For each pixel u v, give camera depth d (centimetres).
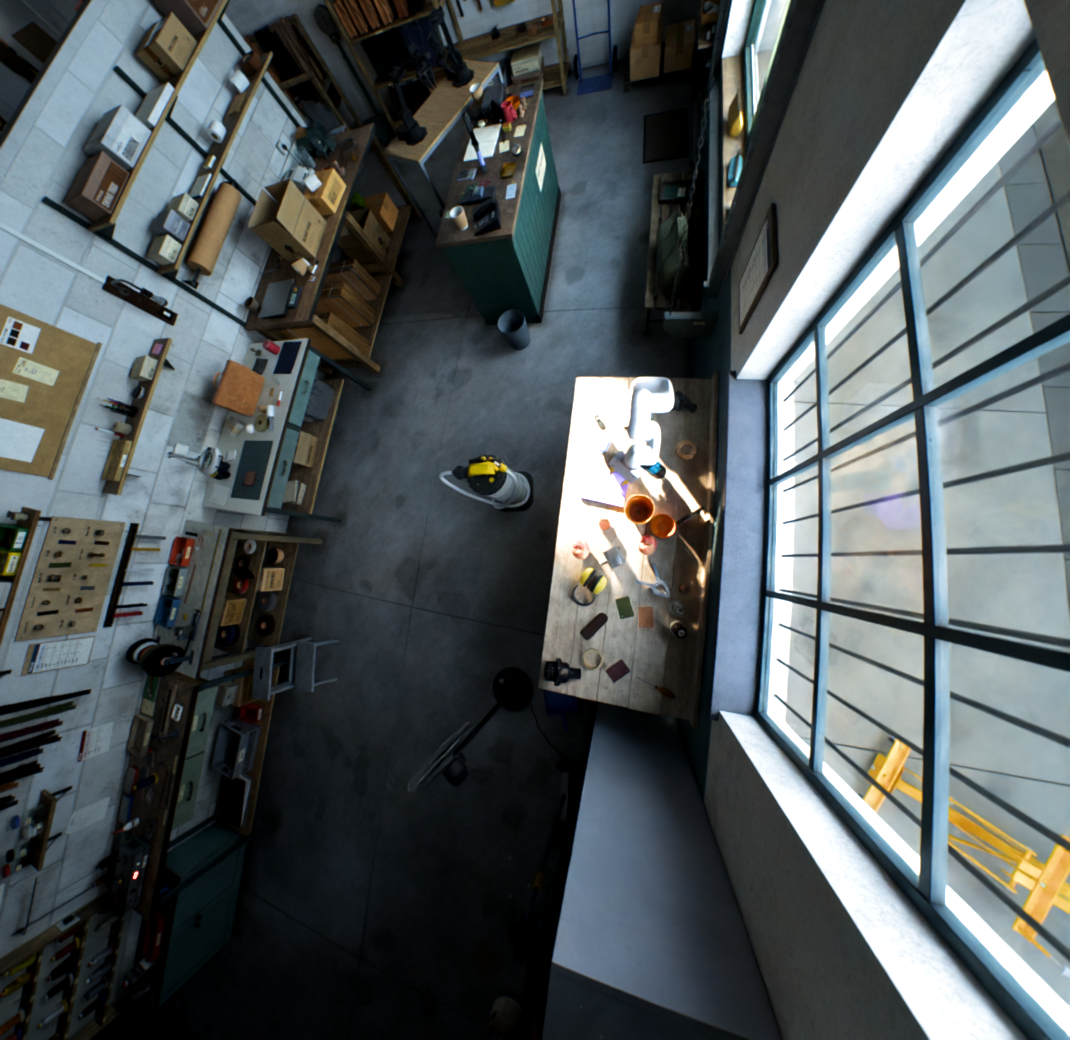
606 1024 57.1
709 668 131.1
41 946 168.0
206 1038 251.3
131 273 198.9
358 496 312.2
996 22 37.5
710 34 191.9
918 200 57.4
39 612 173.7
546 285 302.3
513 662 250.2
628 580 160.6
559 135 339.5
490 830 231.3
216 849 248.0
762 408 127.7
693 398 168.8
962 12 37.4
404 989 223.3
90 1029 189.4
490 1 308.7
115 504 204.0
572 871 82.2
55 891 180.8
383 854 245.9
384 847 246.7
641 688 150.3
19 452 163.1
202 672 260.0
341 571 301.9
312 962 242.6
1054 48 27.5
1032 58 38.3
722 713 110.4
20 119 148.4
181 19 190.6
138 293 202.3
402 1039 216.8
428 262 347.8
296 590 310.8
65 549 182.6
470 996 212.6
